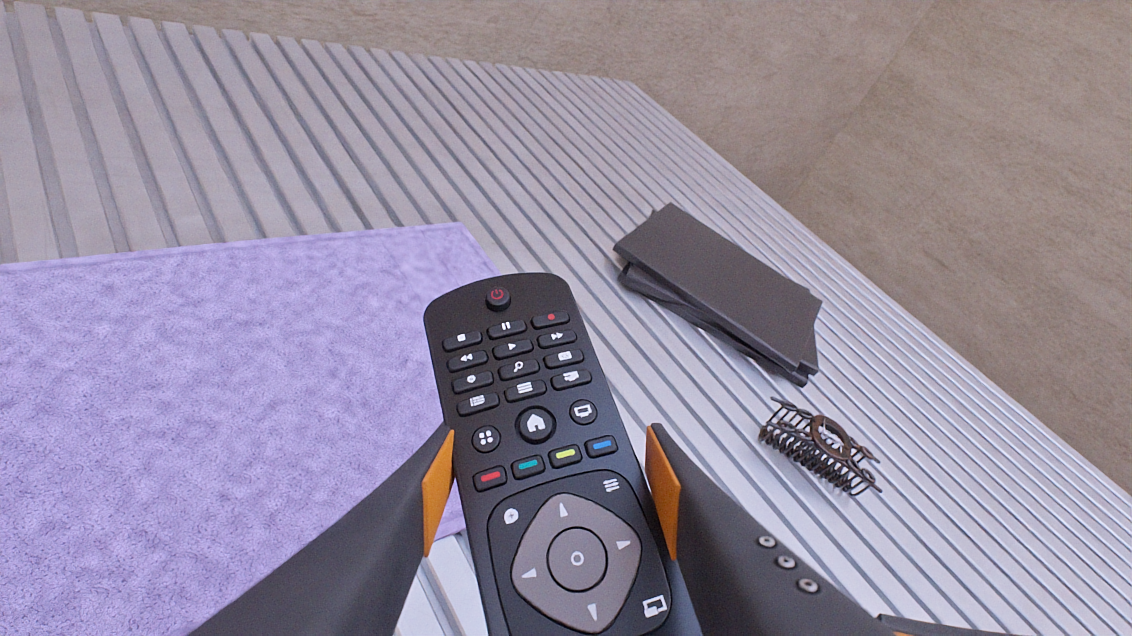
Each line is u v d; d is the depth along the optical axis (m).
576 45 1.173
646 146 0.940
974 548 0.525
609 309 0.584
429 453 0.141
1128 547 0.620
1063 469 0.685
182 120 0.548
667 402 0.514
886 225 2.223
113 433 0.323
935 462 0.606
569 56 1.183
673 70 1.412
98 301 0.377
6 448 0.299
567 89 0.994
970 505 0.569
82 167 0.460
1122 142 1.711
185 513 0.307
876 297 0.844
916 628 0.130
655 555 0.144
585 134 0.882
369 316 0.453
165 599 0.278
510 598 0.137
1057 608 0.509
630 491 0.152
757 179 2.150
